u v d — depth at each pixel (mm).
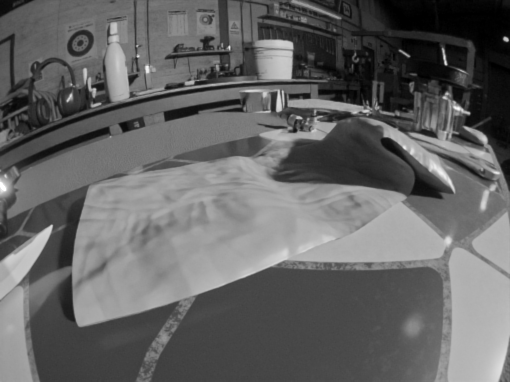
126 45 2088
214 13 2560
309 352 63
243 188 146
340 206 141
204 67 2872
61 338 55
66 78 1764
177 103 568
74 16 1437
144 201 128
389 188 160
